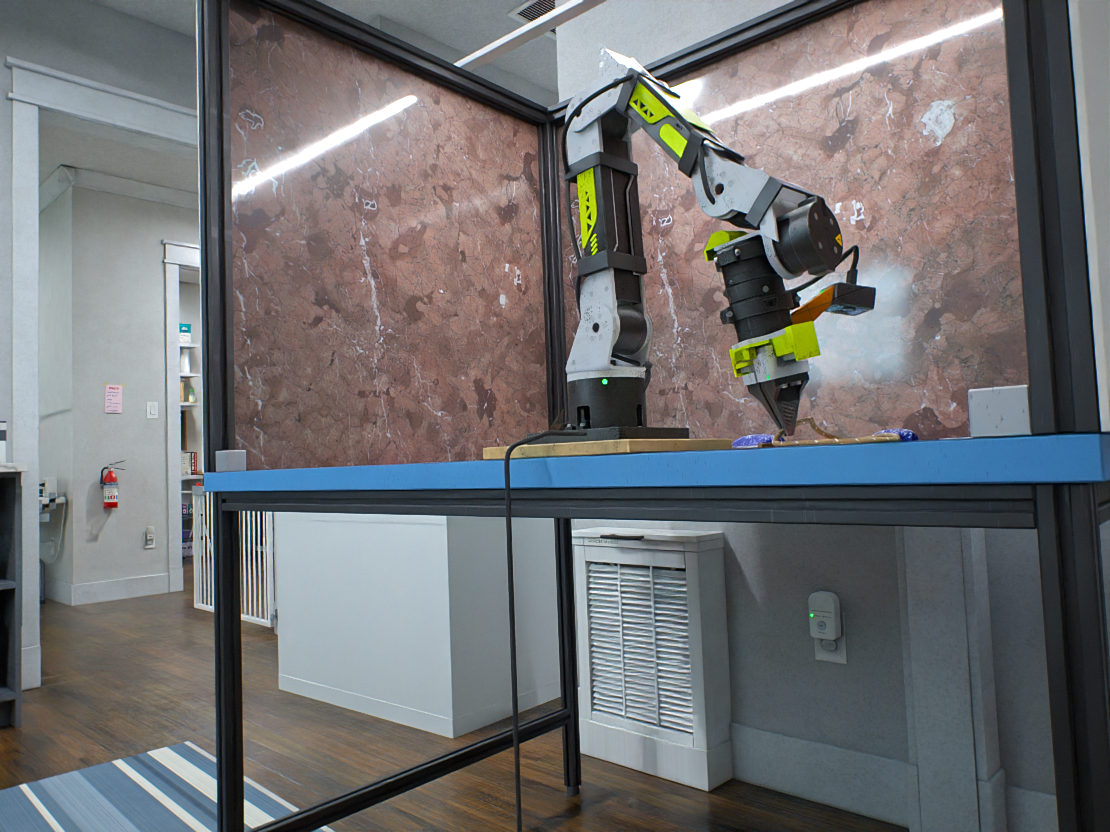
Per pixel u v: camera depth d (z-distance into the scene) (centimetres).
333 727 261.3
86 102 354.3
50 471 582.2
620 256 92.3
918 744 167.6
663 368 189.3
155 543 579.5
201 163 141.7
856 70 159.9
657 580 213.6
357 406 164.1
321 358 158.4
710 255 82.3
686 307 185.4
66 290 560.3
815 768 192.1
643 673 217.2
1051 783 159.3
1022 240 56.2
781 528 200.9
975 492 58.8
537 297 208.4
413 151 179.9
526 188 207.9
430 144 183.8
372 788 156.0
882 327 155.6
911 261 152.2
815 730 193.9
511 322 200.3
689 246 185.1
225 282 140.4
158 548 580.8
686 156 82.0
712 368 180.6
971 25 145.9
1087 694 54.0
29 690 322.5
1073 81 54.4
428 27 392.5
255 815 195.2
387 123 174.8
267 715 277.0
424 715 254.9
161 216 597.9
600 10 245.5
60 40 350.4
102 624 464.0
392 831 184.6
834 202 162.4
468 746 177.7
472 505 95.9
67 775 226.6
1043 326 55.2
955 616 162.9
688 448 88.4
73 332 550.1
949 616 163.7
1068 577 55.5
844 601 189.3
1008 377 141.0
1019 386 56.4
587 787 205.3
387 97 175.3
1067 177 54.4
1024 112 56.2
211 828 189.0
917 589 168.1
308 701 292.0
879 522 63.4
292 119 157.0
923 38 151.5
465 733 250.1
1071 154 54.3
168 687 319.0
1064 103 54.6
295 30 158.9
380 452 167.6
